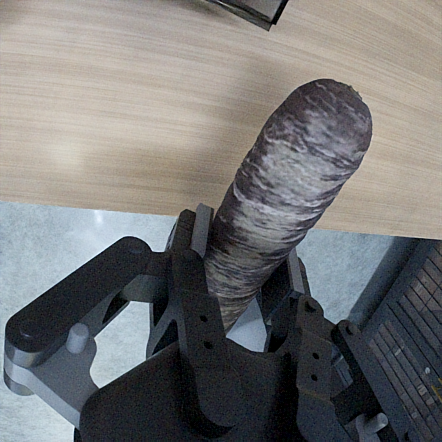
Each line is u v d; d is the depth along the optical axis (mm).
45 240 1224
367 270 1770
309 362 105
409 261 1522
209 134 236
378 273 1812
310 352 109
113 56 193
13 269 1253
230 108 229
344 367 1802
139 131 223
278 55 216
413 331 1417
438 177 312
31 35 173
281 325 141
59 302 89
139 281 121
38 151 212
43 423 1896
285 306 144
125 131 220
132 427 73
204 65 210
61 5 169
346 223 312
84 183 232
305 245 1551
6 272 1252
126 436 70
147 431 73
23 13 165
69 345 86
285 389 101
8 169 212
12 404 1726
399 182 302
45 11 168
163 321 114
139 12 183
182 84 213
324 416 87
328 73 231
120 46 191
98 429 69
